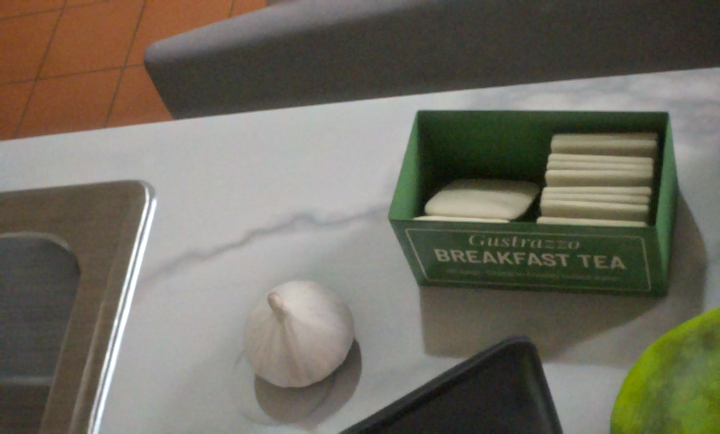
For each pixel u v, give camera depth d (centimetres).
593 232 56.7
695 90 67.2
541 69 112.4
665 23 107.7
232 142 75.4
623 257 57.9
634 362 58.5
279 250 69.2
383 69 112.2
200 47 110.9
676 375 50.9
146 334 68.4
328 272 67.2
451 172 67.8
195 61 111.5
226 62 111.5
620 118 60.4
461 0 106.0
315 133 73.7
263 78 113.1
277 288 63.1
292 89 114.2
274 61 111.4
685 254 61.2
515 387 49.0
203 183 74.0
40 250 76.8
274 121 75.4
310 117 74.7
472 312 63.0
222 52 110.8
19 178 79.4
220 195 73.0
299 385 61.5
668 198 59.2
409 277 65.4
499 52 110.6
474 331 62.2
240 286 68.4
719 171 63.5
